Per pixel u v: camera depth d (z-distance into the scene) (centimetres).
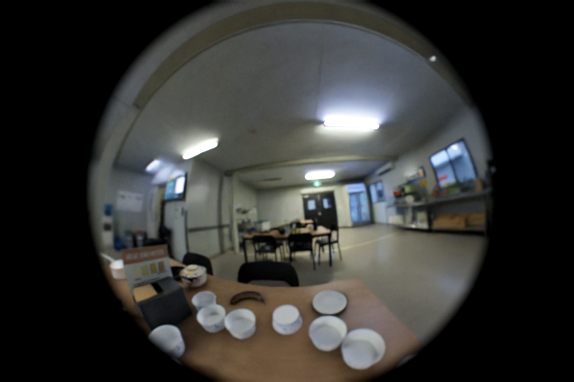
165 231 139.5
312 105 127.6
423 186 163.9
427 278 43.8
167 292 12.6
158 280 14.8
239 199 399.9
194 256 68.0
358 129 174.4
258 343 12.4
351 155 285.3
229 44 34.6
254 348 10.3
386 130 162.8
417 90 54.7
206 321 15.1
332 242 196.1
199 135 142.9
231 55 46.3
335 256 207.2
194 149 174.4
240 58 52.4
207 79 61.6
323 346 10.0
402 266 91.7
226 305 27.2
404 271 79.9
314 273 152.9
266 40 39.7
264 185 533.9
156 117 66.2
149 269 13.9
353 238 307.5
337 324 17.1
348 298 29.8
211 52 35.3
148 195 192.0
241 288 42.2
